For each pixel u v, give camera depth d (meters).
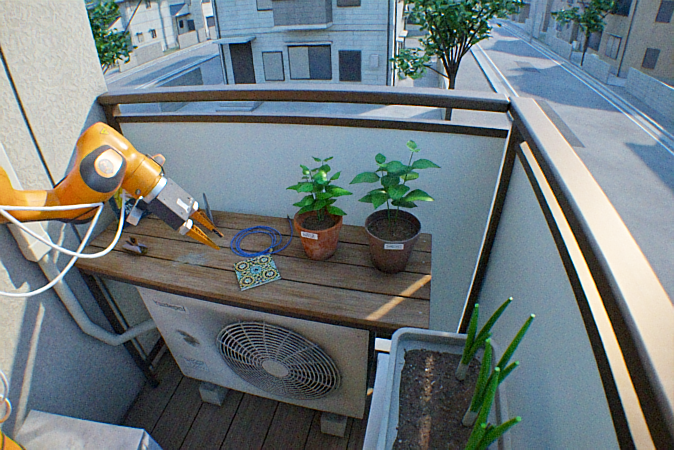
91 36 1.022
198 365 1.312
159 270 0.988
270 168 1.125
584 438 0.361
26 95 0.841
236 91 0.968
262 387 1.259
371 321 0.822
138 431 0.785
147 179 0.740
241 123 1.057
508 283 0.807
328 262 0.988
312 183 0.899
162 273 0.977
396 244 0.850
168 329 1.209
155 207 0.765
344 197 1.121
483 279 1.078
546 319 0.554
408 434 0.459
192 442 1.266
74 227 1.082
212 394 1.368
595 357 0.364
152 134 1.159
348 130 0.989
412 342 0.583
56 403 1.009
